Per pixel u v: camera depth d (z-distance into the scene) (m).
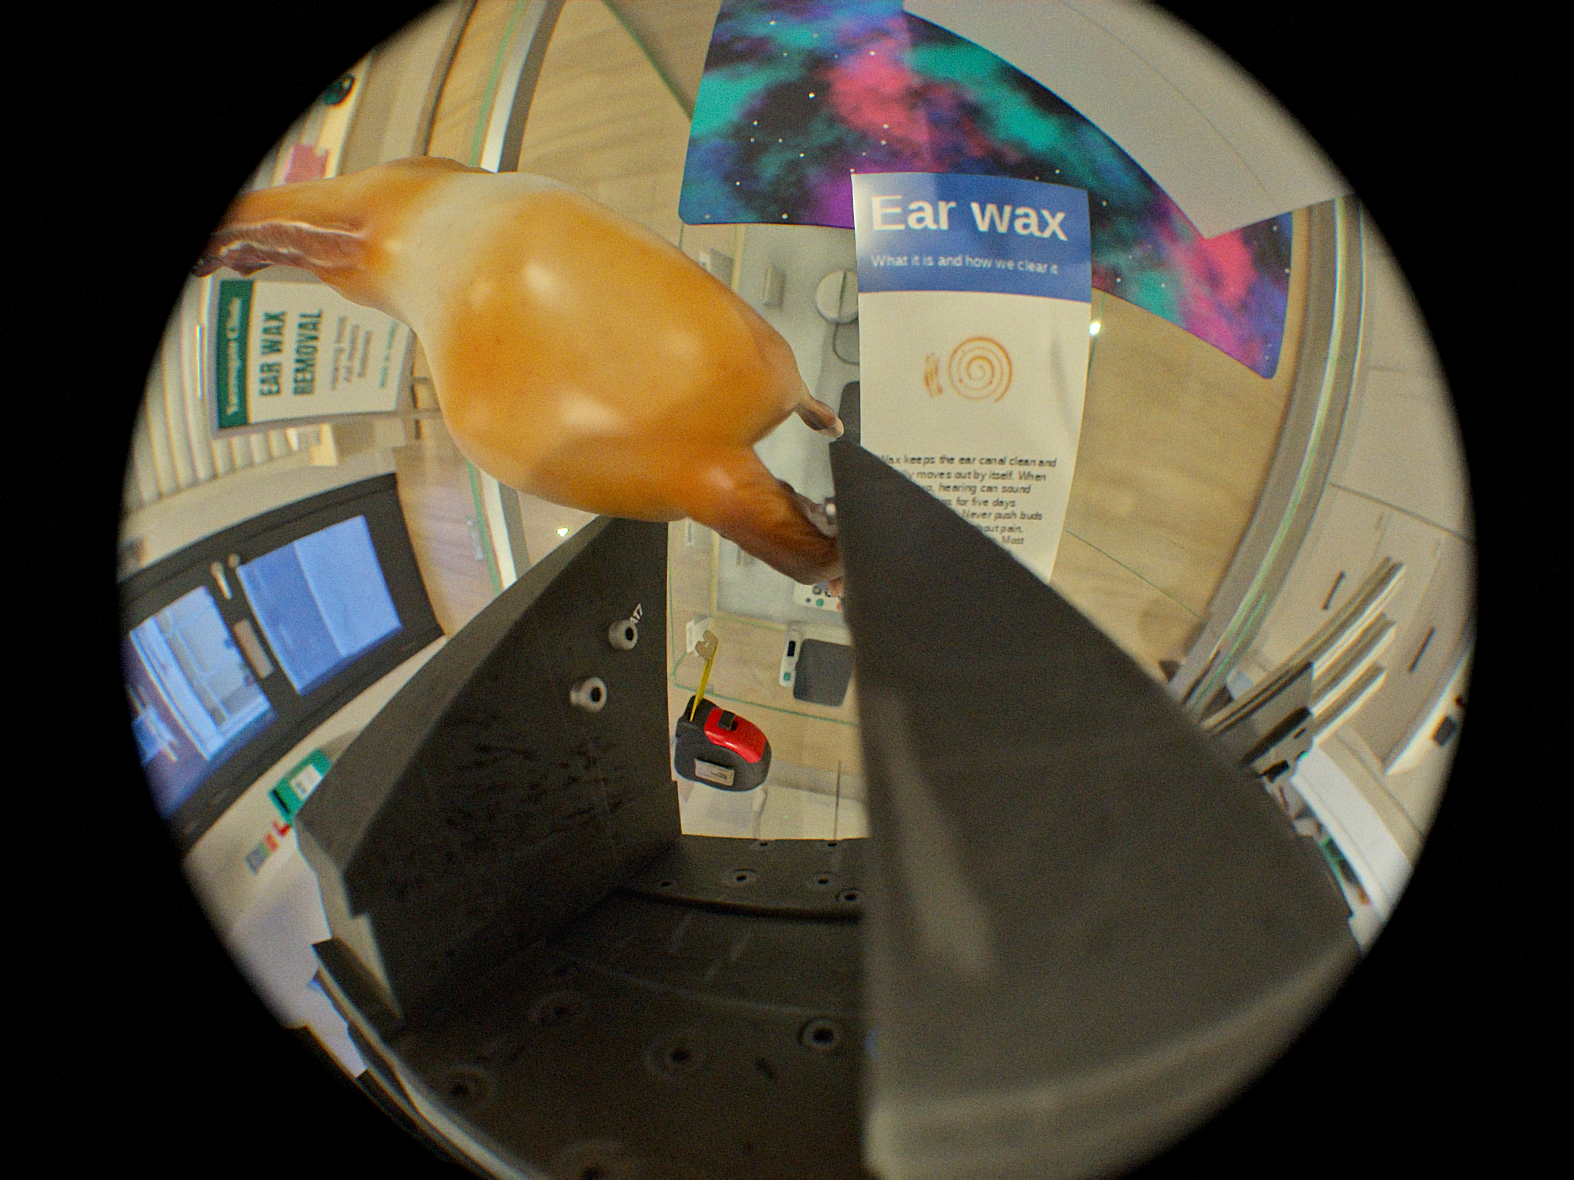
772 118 0.091
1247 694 0.162
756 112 0.090
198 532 0.413
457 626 1.747
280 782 0.714
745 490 0.054
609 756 0.058
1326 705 0.133
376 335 0.645
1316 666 0.125
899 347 0.128
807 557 0.067
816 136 0.093
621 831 0.057
